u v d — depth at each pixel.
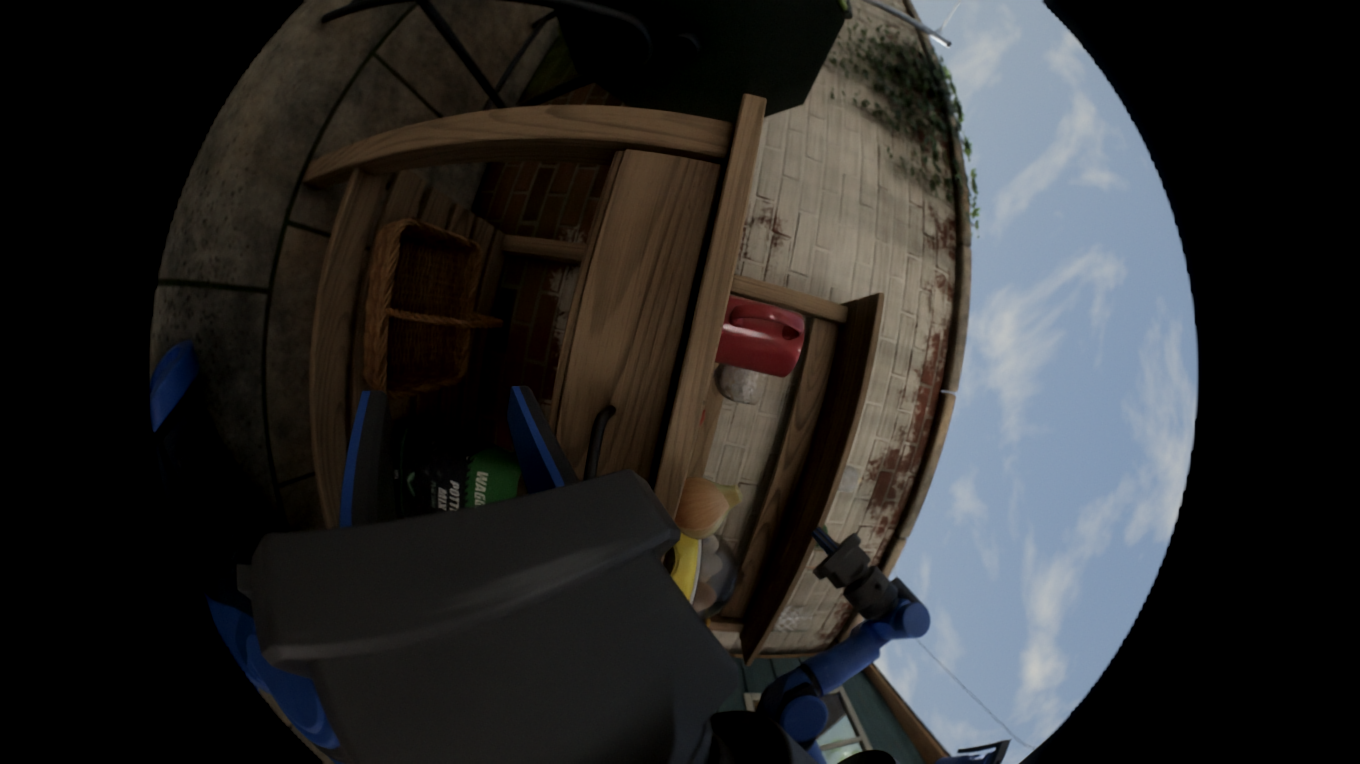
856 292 0.793
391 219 0.351
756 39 0.294
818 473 0.686
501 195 0.790
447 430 0.525
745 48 0.319
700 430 0.763
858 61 0.699
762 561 0.788
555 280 0.806
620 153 0.243
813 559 0.850
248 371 0.211
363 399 0.064
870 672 0.685
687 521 0.294
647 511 0.071
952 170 0.744
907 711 0.441
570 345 0.256
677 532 0.079
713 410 0.759
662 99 0.485
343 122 0.254
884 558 0.837
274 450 0.276
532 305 0.813
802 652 0.885
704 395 0.216
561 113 0.226
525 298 0.812
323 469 0.287
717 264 0.210
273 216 0.197
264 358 0.251
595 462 0.211
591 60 0.384
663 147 0.231
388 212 0.340
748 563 0.789
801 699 0.245
